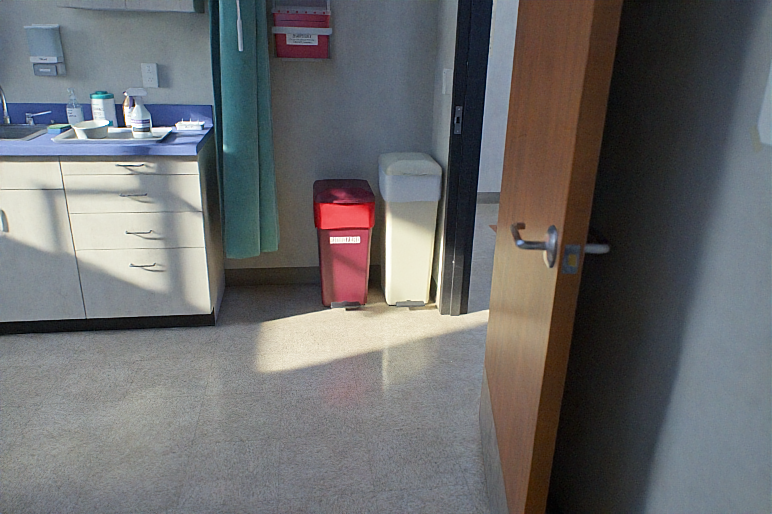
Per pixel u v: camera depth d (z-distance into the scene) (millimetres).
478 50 2669
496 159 5080
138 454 2065
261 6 2587
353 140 3231
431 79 3176
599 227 1475
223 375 2544
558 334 1158
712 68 1060
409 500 1898
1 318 2716
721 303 1053
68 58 2890
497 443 1762
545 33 1336
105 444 2109
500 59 4787
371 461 2065
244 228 2850
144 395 2392
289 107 3121
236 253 2884
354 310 3165
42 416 2247
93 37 2874
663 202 1213
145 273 2738
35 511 1813
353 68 3098
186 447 2106
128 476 1964
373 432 2213
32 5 2790
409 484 1965
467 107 2753
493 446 1841
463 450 2132
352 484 1958
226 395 2408
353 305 3115
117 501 1860
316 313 3119
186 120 3050
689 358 1145
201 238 2718
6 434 2144
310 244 3406
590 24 963
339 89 3126
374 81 3137
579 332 1597
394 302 3207
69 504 1843
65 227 2613
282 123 3145
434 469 2036
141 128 2635
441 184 3001
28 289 2686
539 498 1300
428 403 2395
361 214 2993
